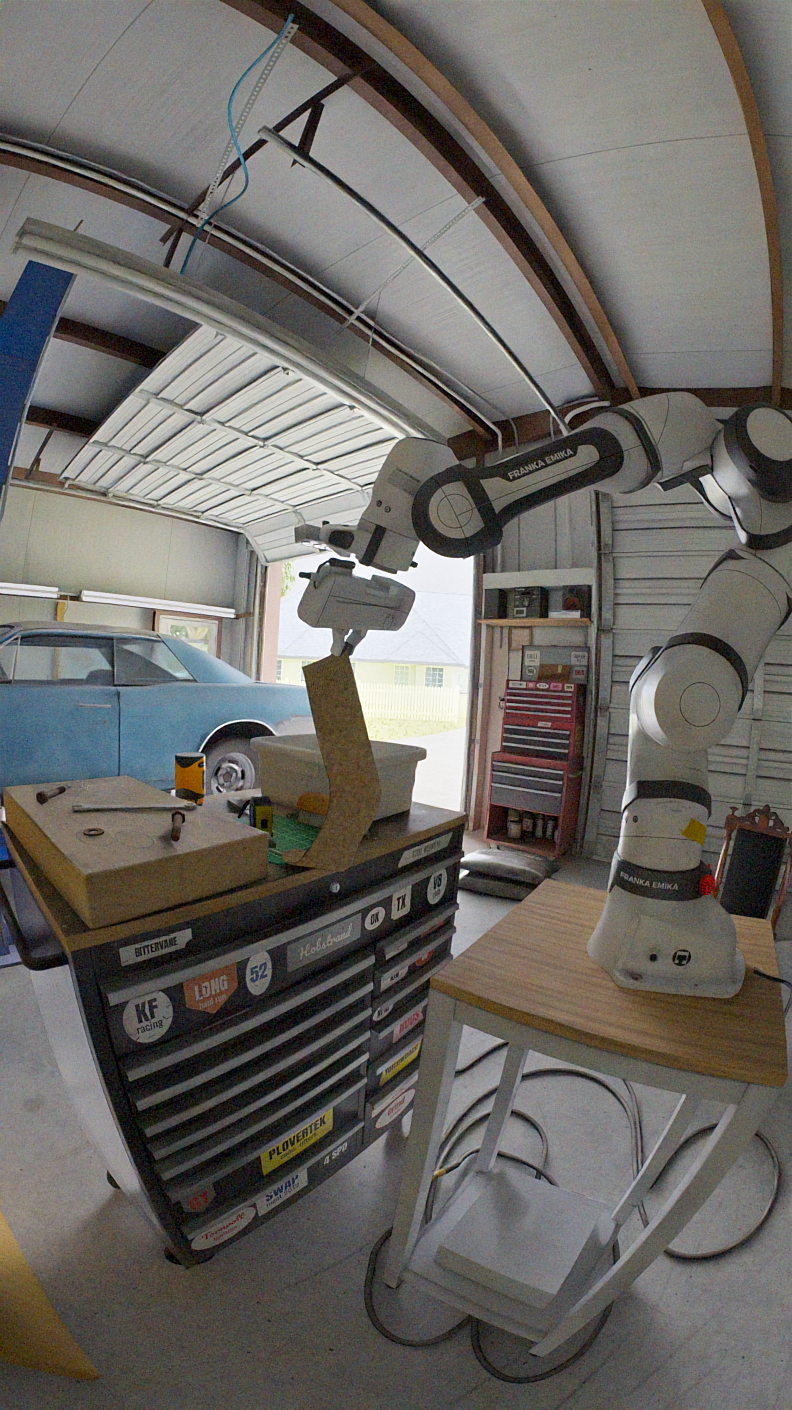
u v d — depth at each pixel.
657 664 0.470
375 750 1.179
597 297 2.300
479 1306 0.434
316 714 0.699
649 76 0.519
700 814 0.471
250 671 6.450
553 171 1.321
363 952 0.814
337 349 3.105
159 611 5.806
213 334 2.159
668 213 1.338
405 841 0.881
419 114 1.086
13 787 0.711
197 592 6.432
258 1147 0.607
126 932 0.470
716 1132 0.298
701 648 0.428
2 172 0.869
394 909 0.879
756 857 1.366
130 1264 0.504
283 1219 0.748
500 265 2.162
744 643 0.426
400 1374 0.309
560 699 3.466
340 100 0.990
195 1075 0.520
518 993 0.472
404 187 1.579
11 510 4.278
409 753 1.005
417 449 0.551
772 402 2.469
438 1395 0.246
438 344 3.043
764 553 0.417
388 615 0.708
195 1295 0.467
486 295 2.454
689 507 3.020
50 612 4.862
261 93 0.896
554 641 3.979
